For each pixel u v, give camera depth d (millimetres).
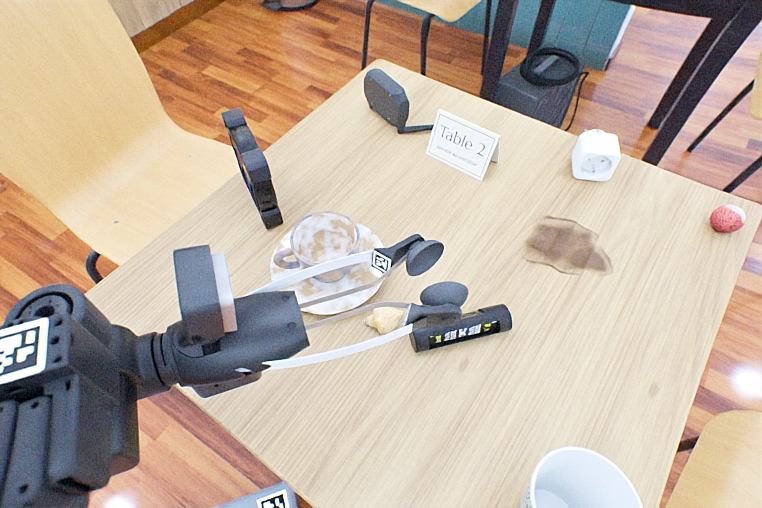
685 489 743
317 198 689
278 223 651
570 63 1620
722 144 1804
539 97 1521
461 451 481
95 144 1069
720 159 1758
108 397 269
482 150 680
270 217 635
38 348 240
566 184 694
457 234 644
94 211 1067
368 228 654
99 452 242
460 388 519
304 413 506
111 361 287
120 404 301
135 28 2162
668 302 577
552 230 644
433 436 490
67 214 1042
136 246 1010
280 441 490
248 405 513
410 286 597
